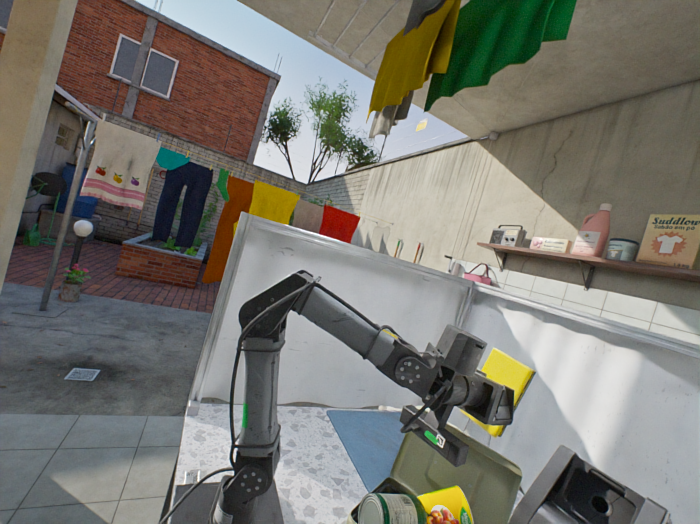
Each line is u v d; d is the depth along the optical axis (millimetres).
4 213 1382
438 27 1024
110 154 2493
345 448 875
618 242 1476
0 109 1328
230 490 481
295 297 468
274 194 3449
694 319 1292
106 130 2461
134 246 4468
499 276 2183
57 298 3112
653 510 269
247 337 508
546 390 940
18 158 1374
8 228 1434
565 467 317
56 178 4933
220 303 843
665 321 1369
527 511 292
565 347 925
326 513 651
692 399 680
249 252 904
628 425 746
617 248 1475
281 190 3477
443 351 509
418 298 1191
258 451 486
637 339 741
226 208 3619
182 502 535
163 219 3406
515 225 2048
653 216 1397
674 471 676
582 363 867
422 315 1207
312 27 1911
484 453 675
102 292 3622
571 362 898
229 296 850
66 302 3082
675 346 686
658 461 703
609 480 305
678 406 695
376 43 1886
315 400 1072
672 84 1550
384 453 903
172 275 4722
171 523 496
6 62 1315
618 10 1265
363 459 850
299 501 660
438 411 516
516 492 633
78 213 5650
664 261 1324
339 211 3800
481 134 2633
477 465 682
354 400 1111
